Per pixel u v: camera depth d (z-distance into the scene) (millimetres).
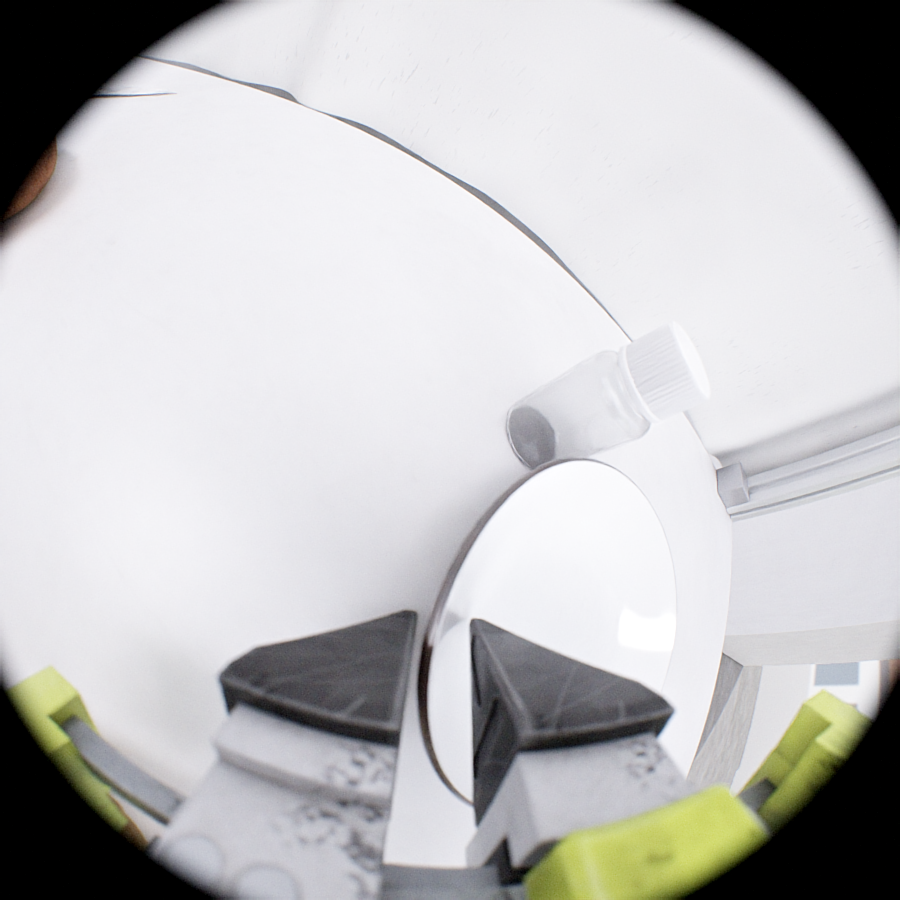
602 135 133
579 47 80
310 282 112
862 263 74
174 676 53
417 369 125
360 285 123
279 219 112
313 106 152
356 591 91
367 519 99
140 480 65
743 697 2305
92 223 59
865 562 397
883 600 419
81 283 58
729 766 1888
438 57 112
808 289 122
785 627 1002
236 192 103
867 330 100
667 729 148
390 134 180
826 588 588
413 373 123
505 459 134
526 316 173
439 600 69
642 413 90
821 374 156
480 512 120
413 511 108
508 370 151
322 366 106
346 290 119
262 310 99
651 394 84
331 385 105
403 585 98
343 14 76
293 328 103
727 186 111
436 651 66
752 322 177
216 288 91
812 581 607
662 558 128
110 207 65
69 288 54
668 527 196
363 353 115
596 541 130
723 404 255
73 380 55
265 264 103
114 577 53
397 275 135
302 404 99
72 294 55
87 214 57
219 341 88
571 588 122
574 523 124
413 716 84
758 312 167
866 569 408
